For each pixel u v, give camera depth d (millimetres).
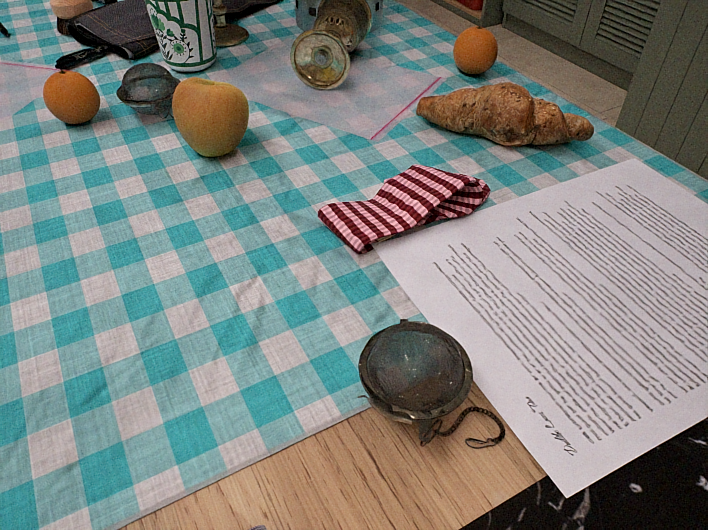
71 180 487
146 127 553
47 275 401
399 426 315
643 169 499
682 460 299
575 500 283
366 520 277
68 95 523
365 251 416
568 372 341
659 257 415
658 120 2015
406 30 736
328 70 601
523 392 330
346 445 306
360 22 639
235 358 348
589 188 478
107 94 604
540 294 387
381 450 304
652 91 1998
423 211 427
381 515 279
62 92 521
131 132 546
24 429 312
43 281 397
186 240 429
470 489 288
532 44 2962
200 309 378
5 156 515
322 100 595
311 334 362
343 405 323
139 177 491
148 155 516
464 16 3223
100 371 341
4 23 754
